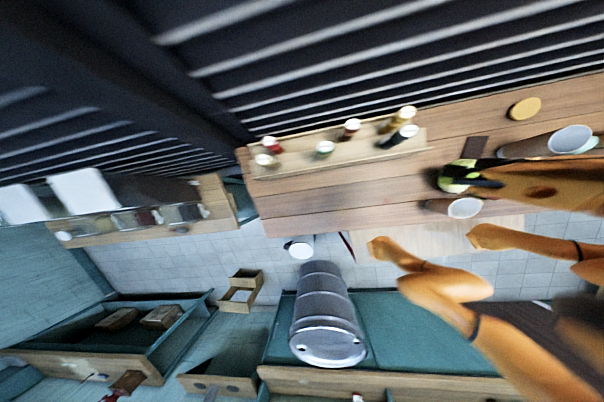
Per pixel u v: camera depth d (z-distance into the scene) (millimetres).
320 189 546
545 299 1525
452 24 266
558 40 337
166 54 229
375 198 533
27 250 1711
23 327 1595
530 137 387
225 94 350
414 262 487
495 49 337
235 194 1370
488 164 213
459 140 450
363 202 543
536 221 1304
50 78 193
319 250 1655
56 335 1766
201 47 244
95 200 497
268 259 1777
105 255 2087
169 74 260
